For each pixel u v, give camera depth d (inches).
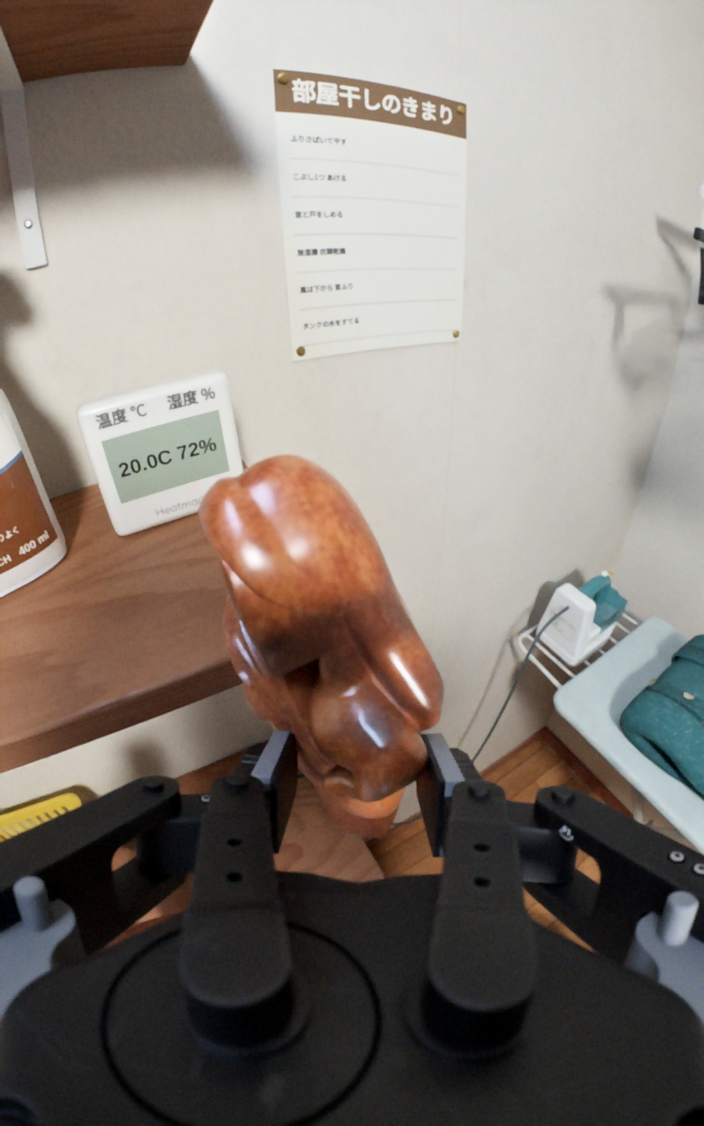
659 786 20.37
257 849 2.32
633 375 24.52
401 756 4.07
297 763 5.24
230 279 11.59
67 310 9.71
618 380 23.90
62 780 17.79
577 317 19.44
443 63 10.04
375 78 9.67
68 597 8.14
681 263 21.55
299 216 11.38
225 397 9.41
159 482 9.57
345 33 8.40
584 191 15.50
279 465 3.85
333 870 17.95
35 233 8.06
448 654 29.31
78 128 7.19
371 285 13.77
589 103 12.89
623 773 21.82
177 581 8.51
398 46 9.20
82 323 10.12
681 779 19.88
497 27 9.65
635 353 23.50
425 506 20.80
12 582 8.07
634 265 19.54
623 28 10.89
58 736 5.84
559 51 10.94
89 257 9.28
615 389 24.19
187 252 10.55
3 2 2.96
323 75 9.01
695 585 30.88
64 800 17.04
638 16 10.62
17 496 7.63
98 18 4.40
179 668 6.70
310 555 3.72
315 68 8.84
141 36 5.50
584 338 20.48
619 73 12.38
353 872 17.86
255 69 8.23
